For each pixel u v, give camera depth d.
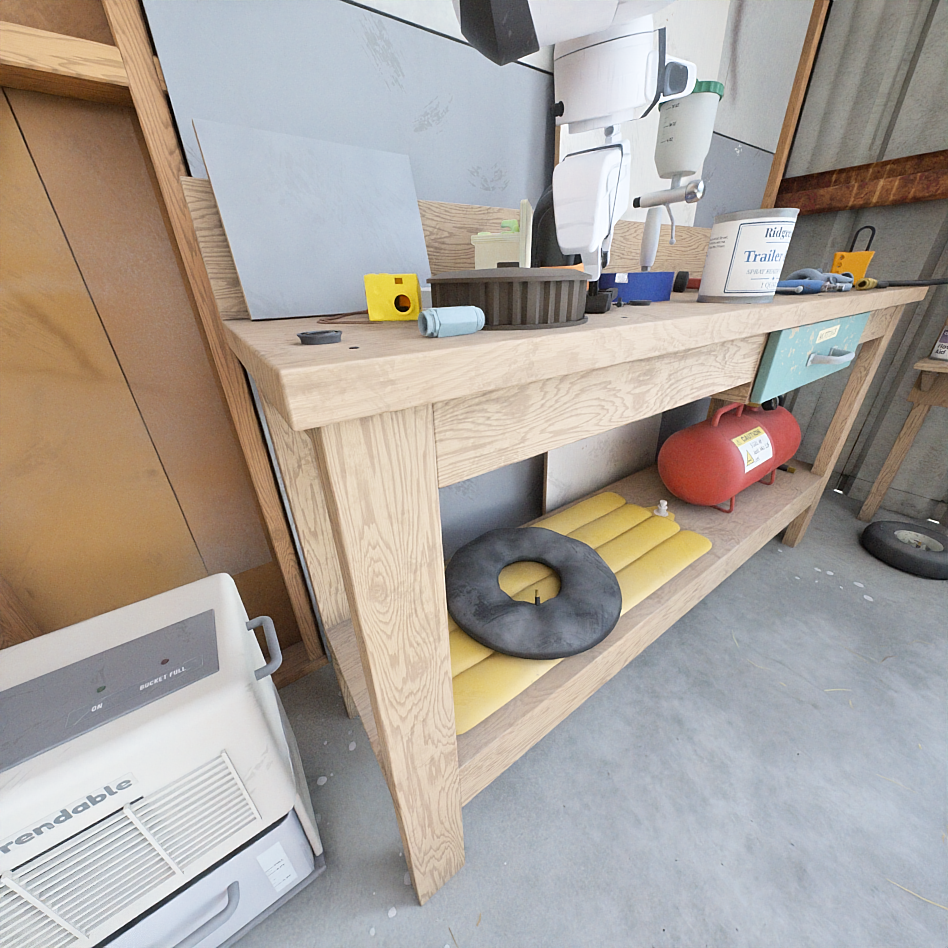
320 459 0.281
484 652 0.689
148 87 0.507
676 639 1.074
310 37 0.570
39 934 0.383
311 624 0.951
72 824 0.369
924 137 1.303
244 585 0.908
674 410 1.610
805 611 1.152
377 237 0.565
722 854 0.674
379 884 0.649
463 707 0.597
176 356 0.688
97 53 0.475
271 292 0.494
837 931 0.592
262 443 0.740
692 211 1.135
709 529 1.035
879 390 1.574
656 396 0.494
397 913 0.619
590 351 0.345
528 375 0.312
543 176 0.874
